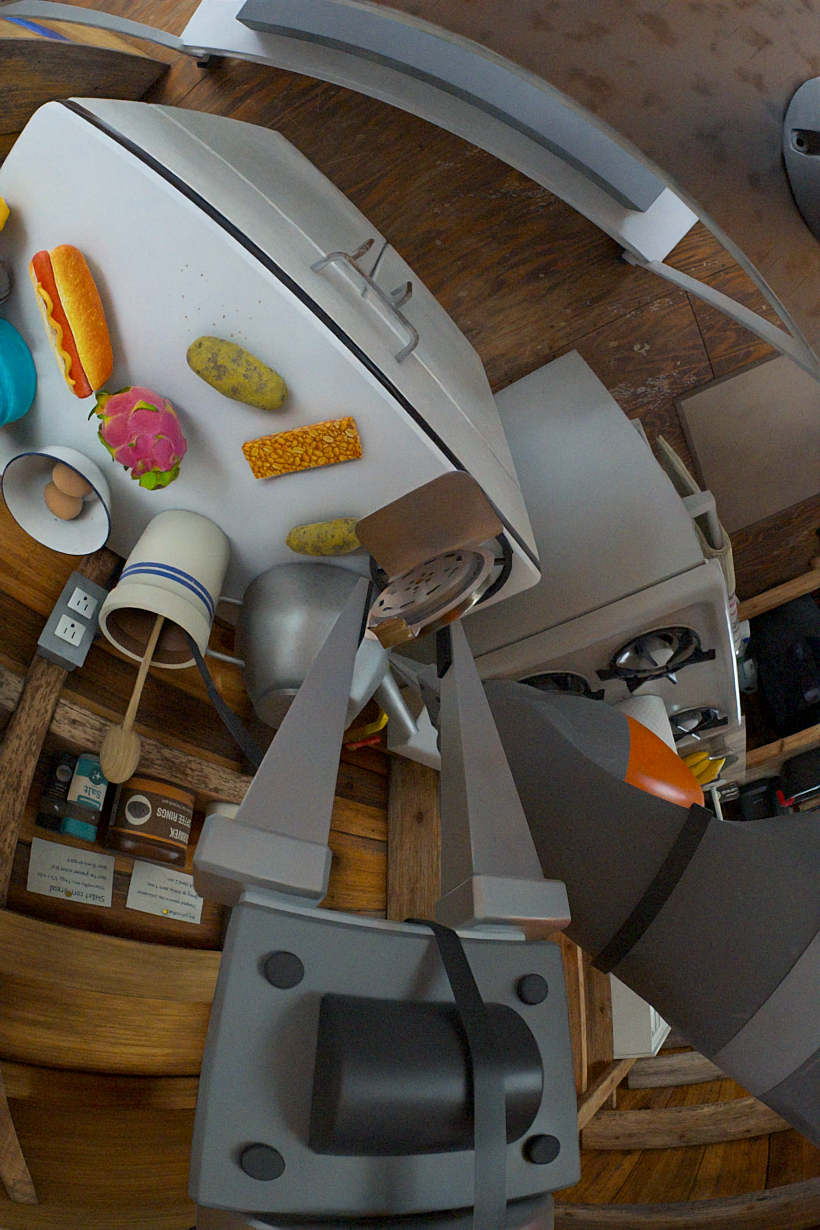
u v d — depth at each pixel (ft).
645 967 0.463
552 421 3.299
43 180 0.564
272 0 0.744
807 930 0.336
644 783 0.729
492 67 1.249
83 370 0.987
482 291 3.324
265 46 1.150
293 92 1.797
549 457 3.114
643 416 4.252
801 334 1.081
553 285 3.233
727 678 2.711
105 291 0.914
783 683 5.649
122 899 1.611
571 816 0.606
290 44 1.170
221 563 1.676
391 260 2.460
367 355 1.299
